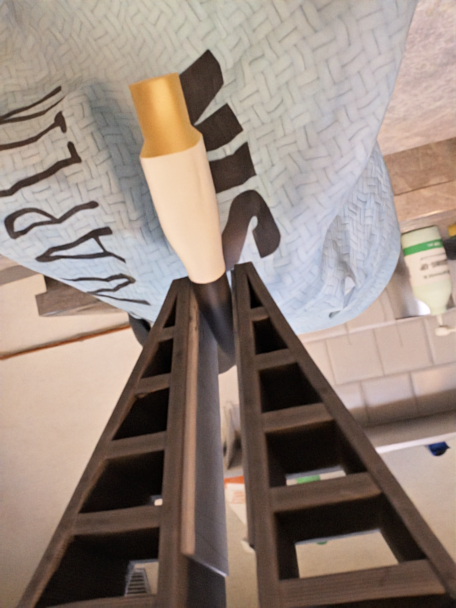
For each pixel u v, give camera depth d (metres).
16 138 0.110
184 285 0.087
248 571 1.369
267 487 0.054
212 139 0.105
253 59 0.087
